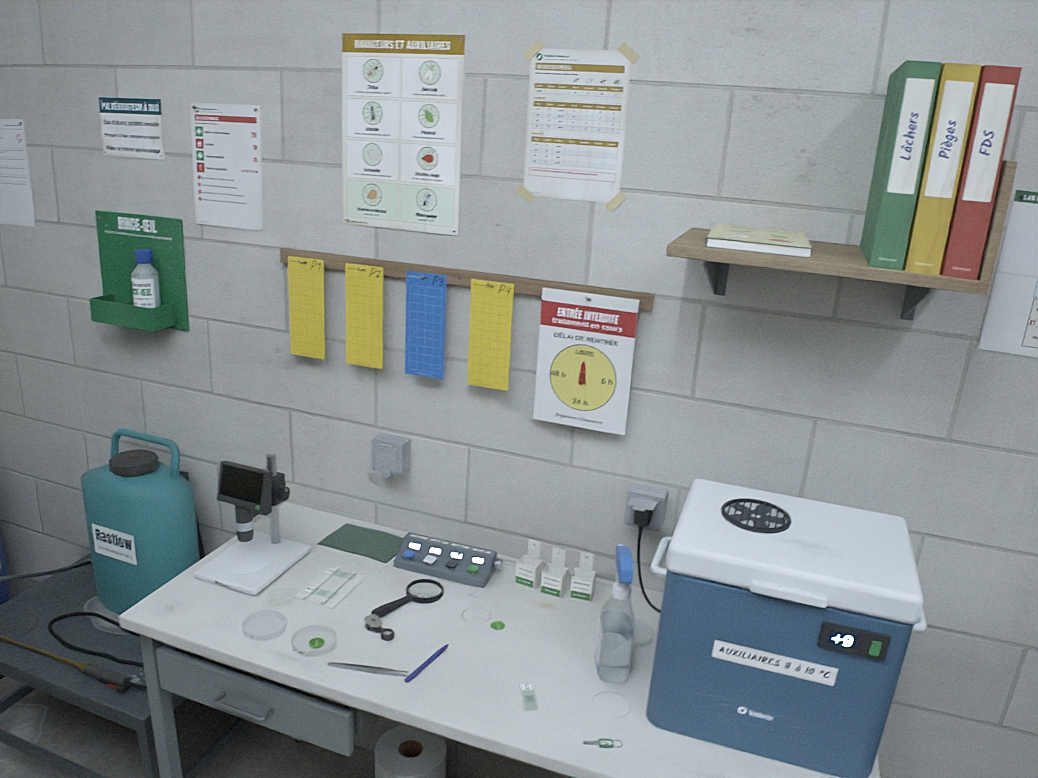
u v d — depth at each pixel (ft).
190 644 5.152
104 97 6.525
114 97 6.503
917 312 4.894
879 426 5.169
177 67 6.211
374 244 6.059
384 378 6.371
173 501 6.803
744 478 5.588
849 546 4.356
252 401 6.906
